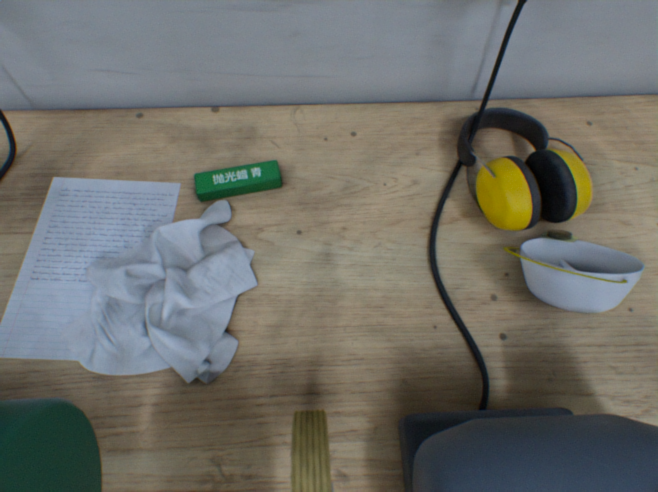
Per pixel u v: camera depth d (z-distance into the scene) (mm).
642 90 705
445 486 299
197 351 496
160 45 589
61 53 594
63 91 651
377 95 685
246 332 538
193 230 559
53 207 605
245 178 602
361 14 562
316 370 520
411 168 643
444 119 682
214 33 576
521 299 562
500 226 566
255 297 557
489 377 521
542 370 525
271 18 561
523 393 514
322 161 645
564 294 488
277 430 492
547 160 563
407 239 594
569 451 305
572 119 686
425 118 682
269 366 521
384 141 662
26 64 607
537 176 585
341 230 598
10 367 516
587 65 654
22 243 582
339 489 470
